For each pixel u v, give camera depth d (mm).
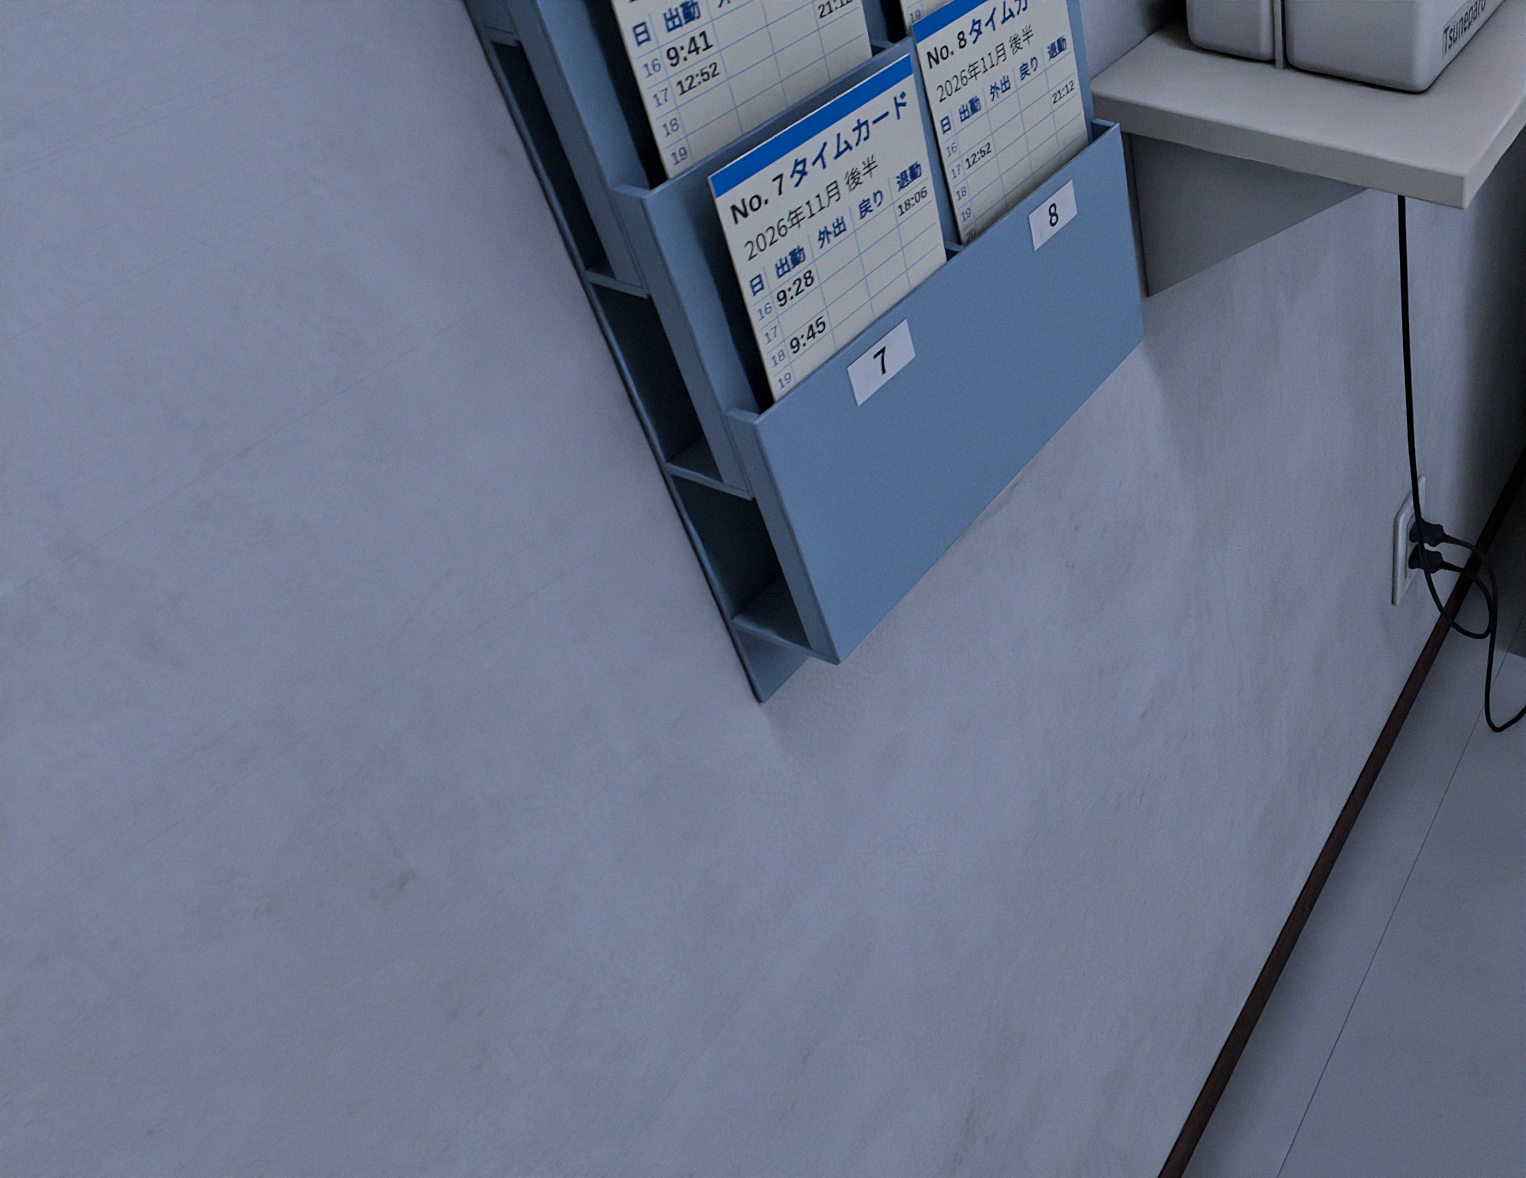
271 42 311
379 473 360
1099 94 622
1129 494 778
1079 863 837
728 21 382
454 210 362
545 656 424
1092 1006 913
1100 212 571
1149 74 638
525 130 371
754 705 521
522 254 383
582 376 412
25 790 301
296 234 326
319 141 326
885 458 476
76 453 295
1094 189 562
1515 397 1739
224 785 342
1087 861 848
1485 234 1392
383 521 364
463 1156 442
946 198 492
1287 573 1071
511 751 421
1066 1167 940
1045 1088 873
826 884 594
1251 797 1125
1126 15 650
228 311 316
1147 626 846
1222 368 857
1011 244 516
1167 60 650
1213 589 934
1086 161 551
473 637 399
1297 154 602
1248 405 912
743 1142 583
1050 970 836
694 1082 543
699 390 413
